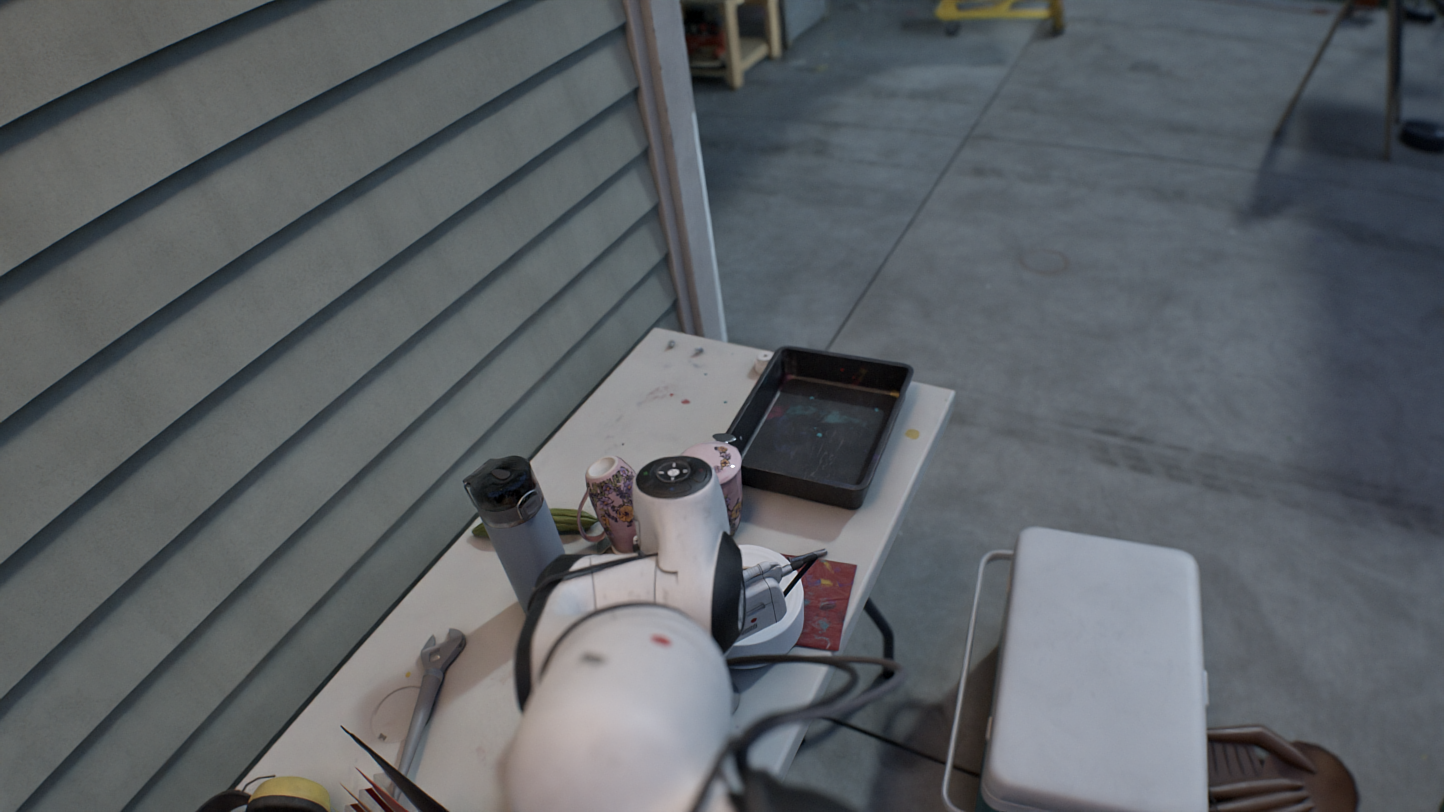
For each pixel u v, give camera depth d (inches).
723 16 173.41
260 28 33.62
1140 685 51.99
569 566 27.53
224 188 34.03
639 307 65.77
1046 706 51.83
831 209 136.15
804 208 137.49
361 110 39.26
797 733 37.81
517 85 48.53
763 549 43.01
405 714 40.53
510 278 51.79
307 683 43.96
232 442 37.09
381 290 43.11
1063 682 52.92
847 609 42.34
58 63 26.66
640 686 14.96
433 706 40.73
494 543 39.74
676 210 66.12
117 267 30.68
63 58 26.77
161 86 30.51
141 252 31.42
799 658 24.36
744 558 42.63
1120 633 55.05
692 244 68.30
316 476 41.82
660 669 15.78
